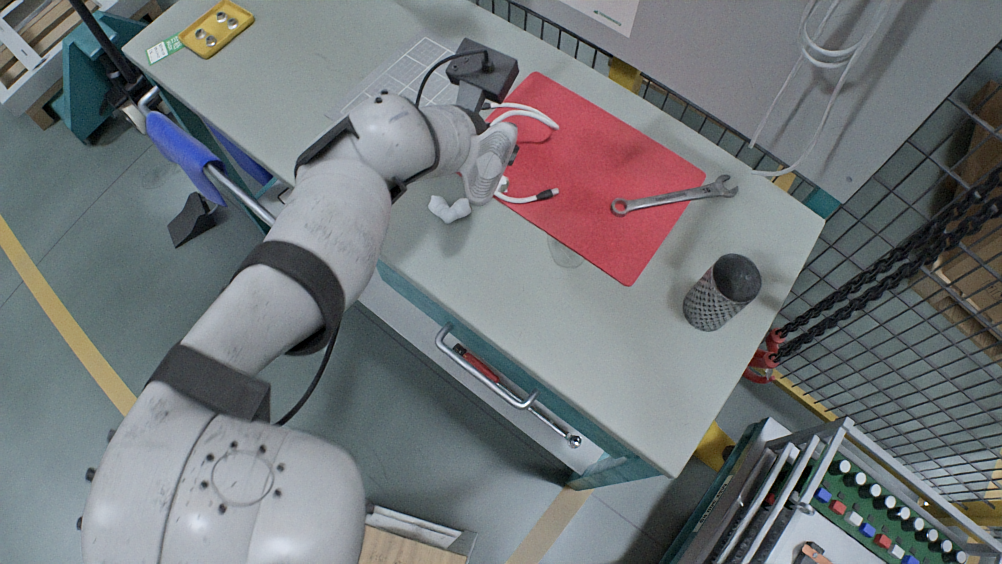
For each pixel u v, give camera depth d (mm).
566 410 790
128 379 1622
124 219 1833
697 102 805
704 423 689
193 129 1195
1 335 1673
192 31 949
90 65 1710
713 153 838
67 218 1842
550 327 739
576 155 831
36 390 1603
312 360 1646
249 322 271
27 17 2089
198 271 1755
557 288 759
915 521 904
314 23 948
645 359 722
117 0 1945
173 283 1741
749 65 688
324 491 198
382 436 1565
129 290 1733
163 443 191
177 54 934
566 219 792
